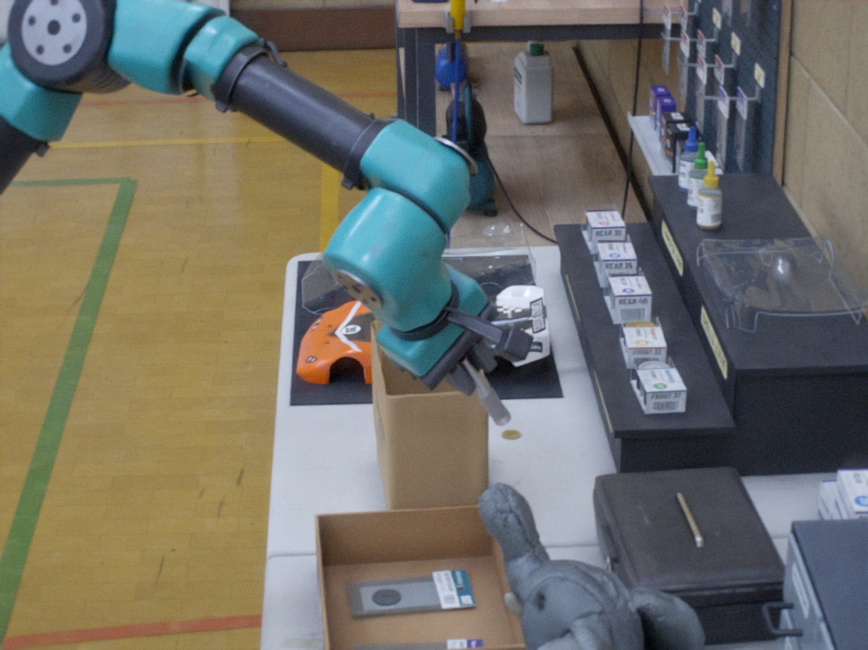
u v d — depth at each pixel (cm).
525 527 163.4
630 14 382.4
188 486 372.5
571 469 222.9
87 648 318.4
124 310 455.3
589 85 548.4
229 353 431.3
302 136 159.6
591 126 505.9
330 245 154.8
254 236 500.7
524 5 383.5
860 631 147.3
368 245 152.5
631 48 471.8
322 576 187.9
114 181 543.5
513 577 163.4
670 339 239.2
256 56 161.8
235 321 448.3
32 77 164.7
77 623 325.7
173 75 162.7
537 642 159.7
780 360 215.3
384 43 672.9
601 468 223.0
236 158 561.4
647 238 272.3
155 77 162.9
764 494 216.3
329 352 245.4
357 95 619.8
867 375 215.7
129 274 476.8
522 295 256.7
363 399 240.5
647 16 382.7
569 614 157.8
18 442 390.5
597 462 224.4
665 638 161.3
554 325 262.2
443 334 162.0
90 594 334.7
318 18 668.0
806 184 289.7
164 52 161.3
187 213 517.8
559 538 207.9
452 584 197.5
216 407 405.4
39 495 368.9
